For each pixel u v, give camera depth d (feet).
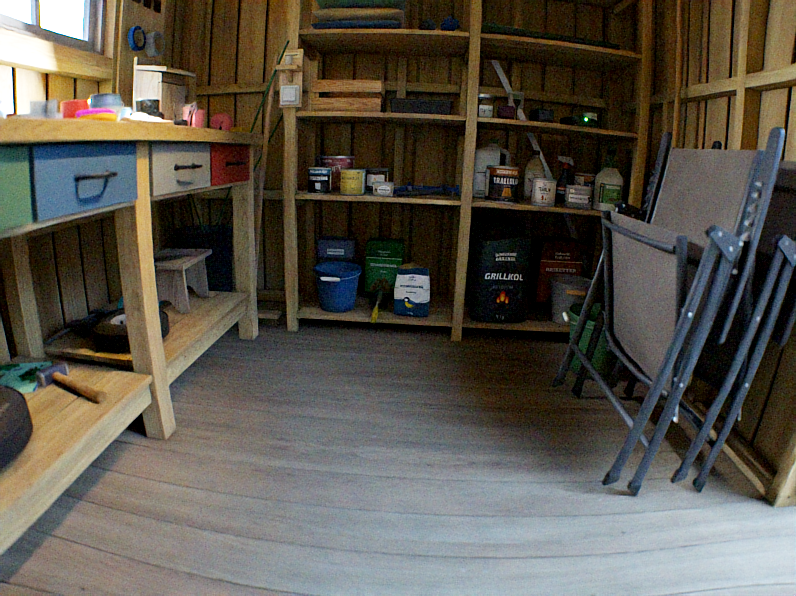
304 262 8.588
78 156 2.693
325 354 6.413
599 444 4.449
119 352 4.366
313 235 8.047
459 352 6.667
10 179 2.100
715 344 3.839
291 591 2.690
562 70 7.374
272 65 7.614
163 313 4.856
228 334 6.919
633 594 2.619
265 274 8.771
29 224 2.350
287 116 6.276
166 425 4.200
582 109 7.540
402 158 7.753
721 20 4.453
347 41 6.407
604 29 7.132
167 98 4.965
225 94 7.779
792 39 3.414
